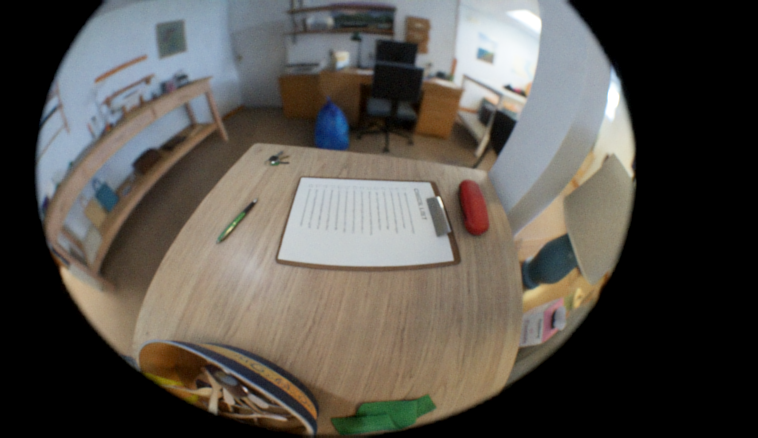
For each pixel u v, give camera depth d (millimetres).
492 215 316
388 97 1399
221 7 1432
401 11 1421
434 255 261
